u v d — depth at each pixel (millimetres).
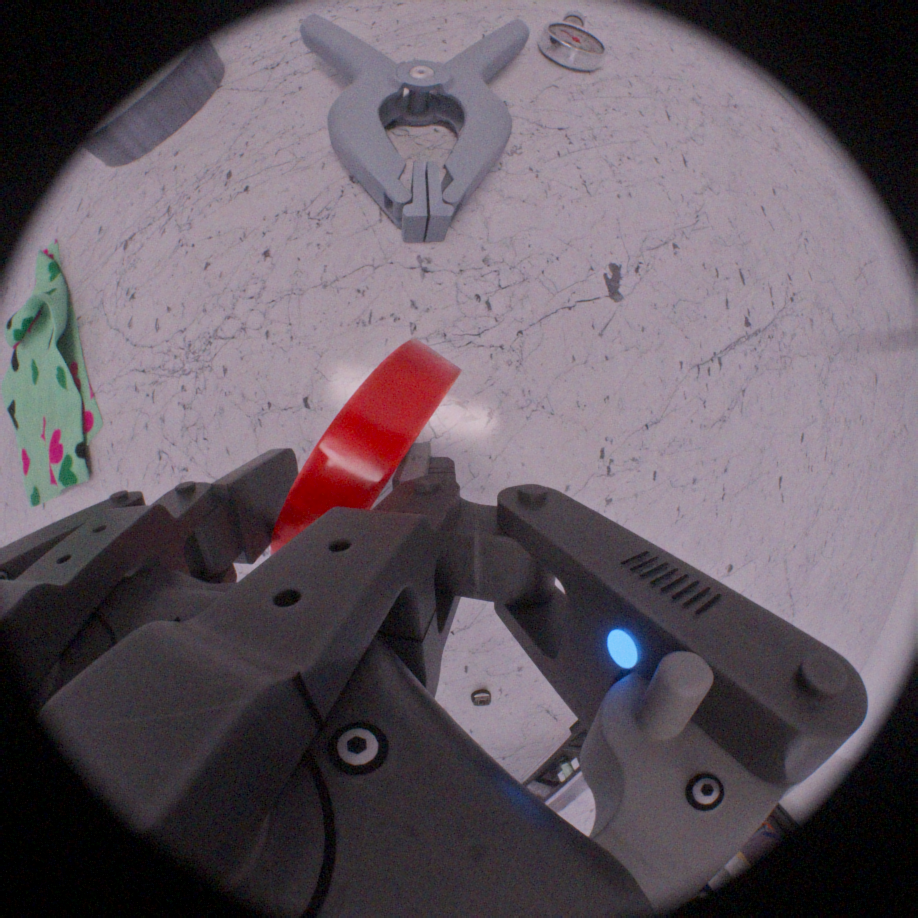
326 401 163
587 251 166
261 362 156
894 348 223
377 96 111
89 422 142
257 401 158
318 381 161
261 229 145
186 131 121
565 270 167
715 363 184
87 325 134
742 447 195
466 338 166
